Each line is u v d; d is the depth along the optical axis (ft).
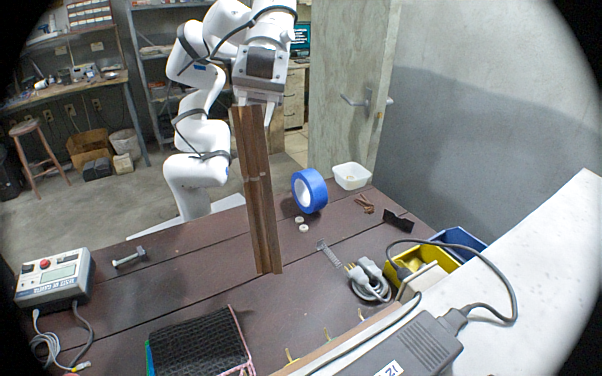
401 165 4.018
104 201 6.859
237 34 1.562
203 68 2.491
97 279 1.790
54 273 1.562
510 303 1.027
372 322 1.040
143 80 7.769
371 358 0.776
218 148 2.406
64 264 1.630
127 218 6.332
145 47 8.373
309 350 1.463
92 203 6.776
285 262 1.976
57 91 6.000
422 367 0.749
